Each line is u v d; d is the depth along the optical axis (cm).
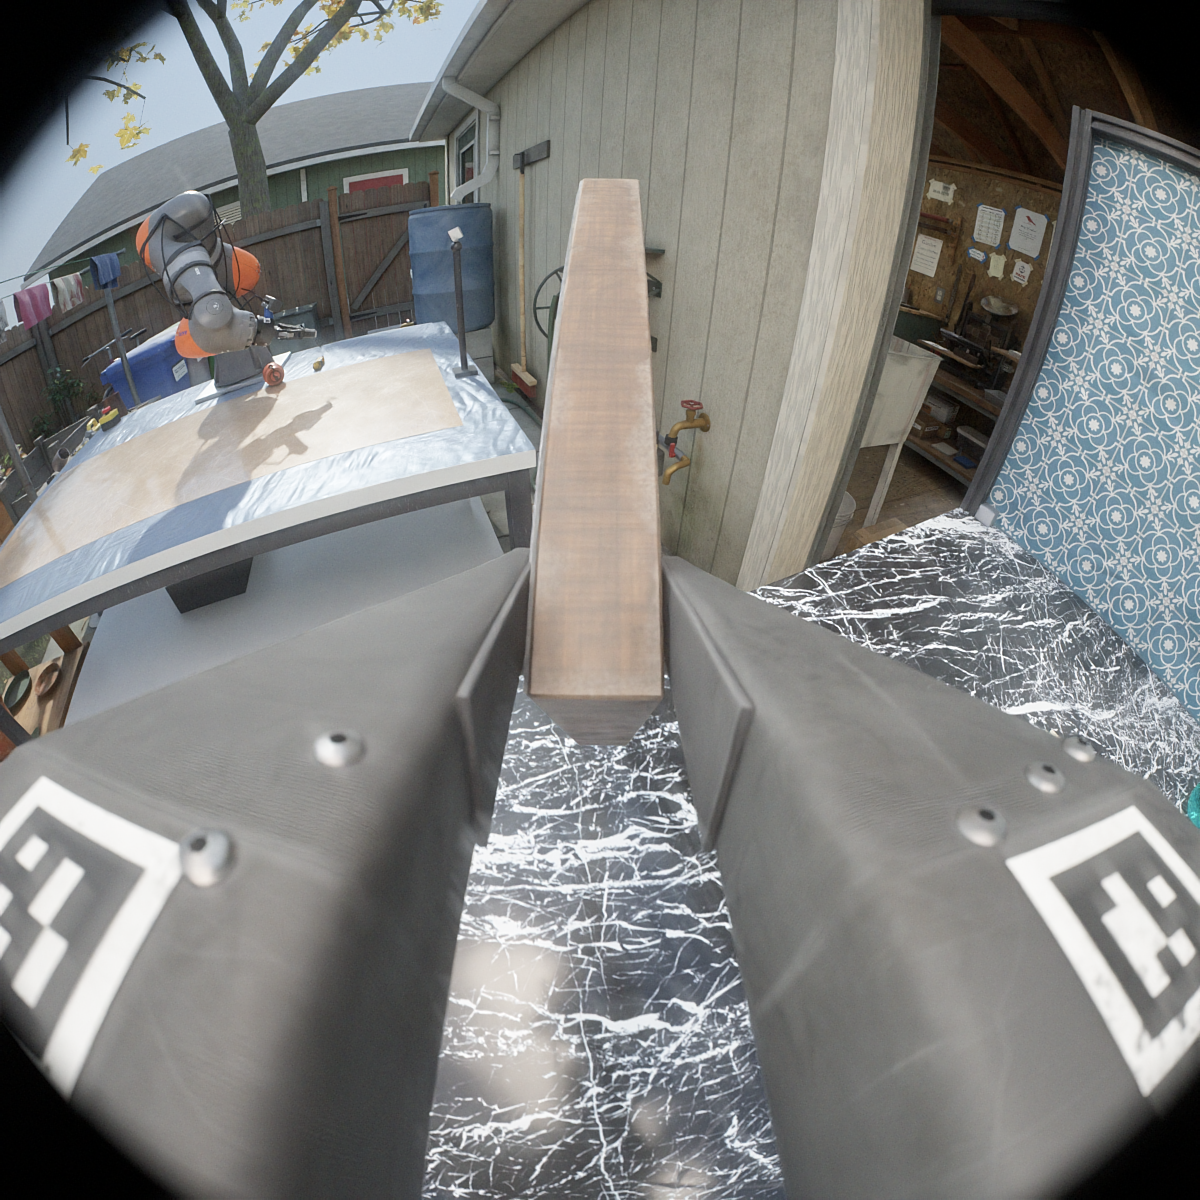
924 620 45.7
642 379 9.7
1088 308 35.9
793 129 67.5
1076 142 22.3
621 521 8.5
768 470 116.4
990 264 197.4
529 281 233.2
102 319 254.0
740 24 57.9
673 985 22.4
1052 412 47.4
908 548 55.2
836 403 97.0
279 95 244.5
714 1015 20.9
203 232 70.5
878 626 44.8
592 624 7.9
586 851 28.6
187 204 59.2
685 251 116.5
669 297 131.3
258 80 218.8
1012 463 56.3
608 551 8.3
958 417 267.3
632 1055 19.1
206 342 73.4
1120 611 44.8
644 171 116.0
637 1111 16.5
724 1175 13.0
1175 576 35.5
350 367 120.9
